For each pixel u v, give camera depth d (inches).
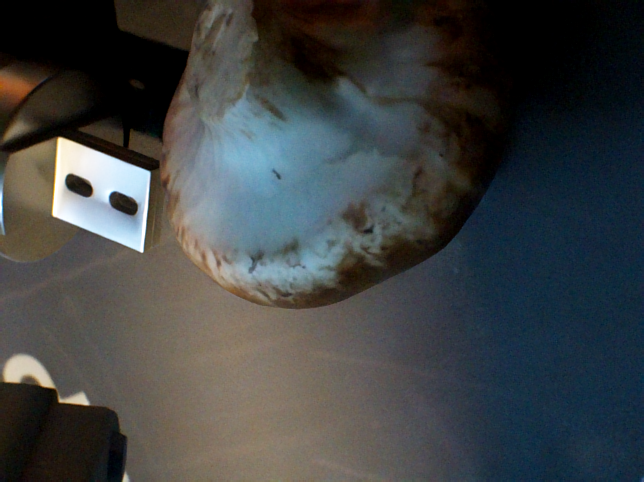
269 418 11.20
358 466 10.95
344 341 10.73
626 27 9.25
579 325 9.89
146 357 11.58
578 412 10.05
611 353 9.83
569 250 9.79
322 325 10.78
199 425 11.51
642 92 9.31
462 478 10.58
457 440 10.52
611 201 9.58
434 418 10.56
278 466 11.27
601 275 9.73
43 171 10.46
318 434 11.03
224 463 11.49
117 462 3.80
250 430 11.30
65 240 11.00
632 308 9.69
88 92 10.72
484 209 9.99
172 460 11.71
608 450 10.01
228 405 11.34
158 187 10.30
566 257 9.81
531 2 9.49
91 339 11.78
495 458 10.42
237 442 11.39
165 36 10.78
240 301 11.05
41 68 10.47
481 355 10.27
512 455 10.35
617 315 9.75
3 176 10.17
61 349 11.95
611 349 9.83
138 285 11.44
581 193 9.65
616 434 9.96
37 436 3.65
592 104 9.47
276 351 11.02
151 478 11.86
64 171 10.52
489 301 10.14
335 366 10.82
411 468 10.75
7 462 3.47
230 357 11.22
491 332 10.19
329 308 10.72
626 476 10.00
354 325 10.66
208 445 11.52
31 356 12.11
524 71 9.62
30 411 3.70
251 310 11.03
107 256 11.50
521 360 10.14
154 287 11.37
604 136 9.49
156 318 11.44
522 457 10.32
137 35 10.88
